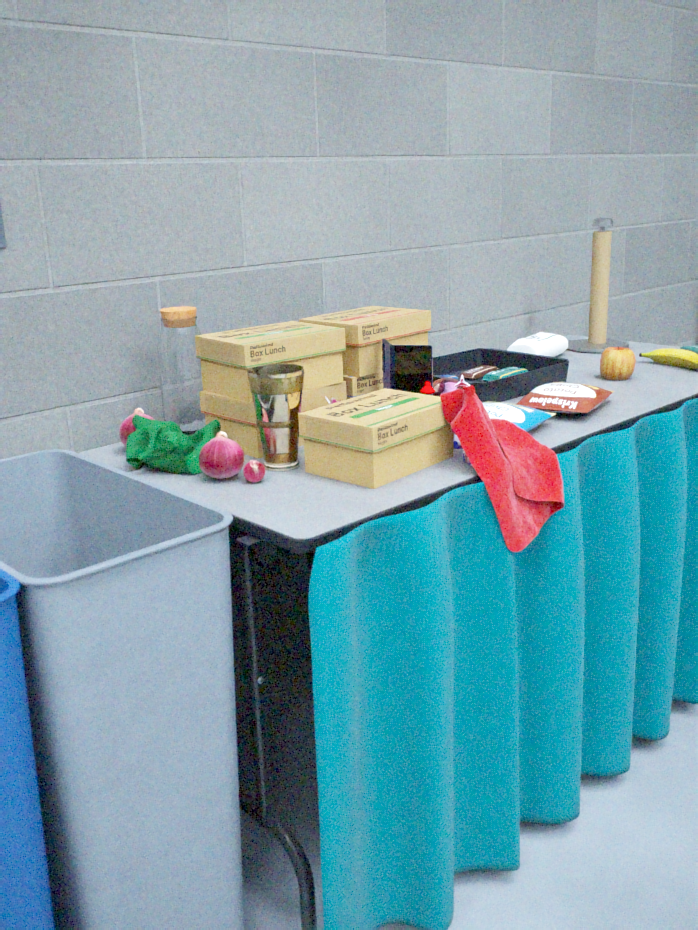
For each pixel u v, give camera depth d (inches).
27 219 57.73
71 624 40.81
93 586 41.13
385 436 51.96
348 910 51.78
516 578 59.91
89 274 61.36
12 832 41.03
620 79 99.94
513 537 54.77
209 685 47.34
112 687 43.09
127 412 65.44
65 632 40.76
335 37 71.80
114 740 43.86
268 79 68.23
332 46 71.76
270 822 54.98
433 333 86.72
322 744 47.42
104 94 59.63
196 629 45.89
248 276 70.48
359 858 53.26
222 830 50.38
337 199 75.19
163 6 61.29
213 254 67.88
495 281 91.69
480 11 82.58
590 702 68.62
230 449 53.86
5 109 55.49
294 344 59.13
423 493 51.32
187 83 63.64
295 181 71.83
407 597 50.39
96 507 57.52
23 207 57.41
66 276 60.26
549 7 89.19
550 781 64.31
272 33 67.68
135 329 64.58
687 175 114.12
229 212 68.13
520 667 62.09
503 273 92.34
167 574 43.87
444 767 53.17
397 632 51.19
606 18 95.99
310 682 84.33
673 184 112.18
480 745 58.75
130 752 44.70
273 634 79.84
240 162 67.94
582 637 61.78
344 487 52.80
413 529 49.37
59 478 59.97
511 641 56.39
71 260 60.29
